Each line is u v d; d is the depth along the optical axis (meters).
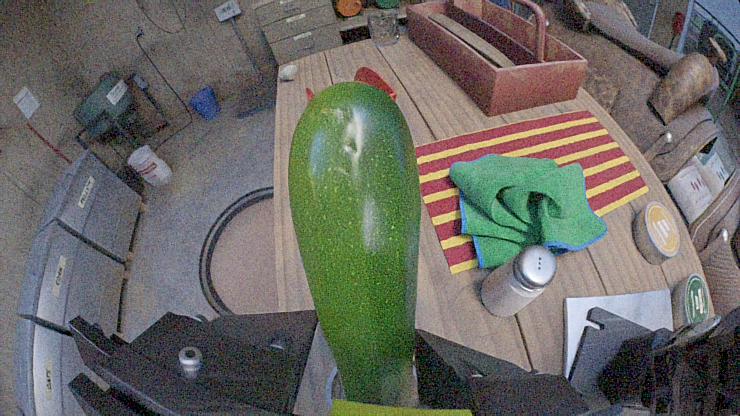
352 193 0.078
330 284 0.089
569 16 0.482
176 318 0.062
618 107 0.390
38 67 0.974
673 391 0.058
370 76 0.445
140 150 1.762
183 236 1.587
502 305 0.230
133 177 1.884
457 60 0.443
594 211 0.282
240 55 2.162
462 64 0.431
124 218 1.591
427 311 0.285
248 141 1.951
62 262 0.937
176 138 2.341
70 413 0.545
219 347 0.058
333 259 0.085
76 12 1.056
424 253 0.323
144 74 1.963
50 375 0.553
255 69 2.329
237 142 1.983
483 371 0.072
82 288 1.046
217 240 1.081
